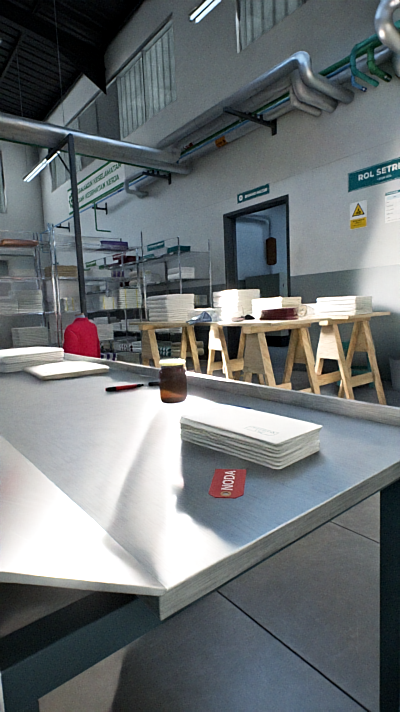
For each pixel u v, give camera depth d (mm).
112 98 8268
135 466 666
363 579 1274
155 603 373
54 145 4996
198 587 395
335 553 1412
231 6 5406
